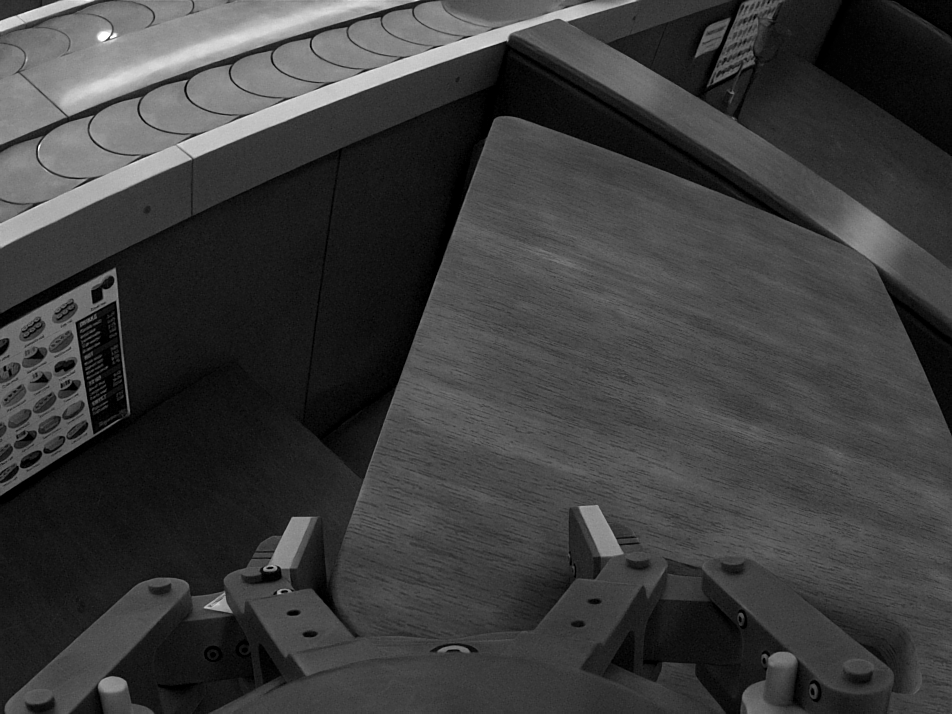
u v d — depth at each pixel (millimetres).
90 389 845
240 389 1001
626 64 1066
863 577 242
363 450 1329
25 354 737
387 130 1019
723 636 158
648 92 1023
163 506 871
